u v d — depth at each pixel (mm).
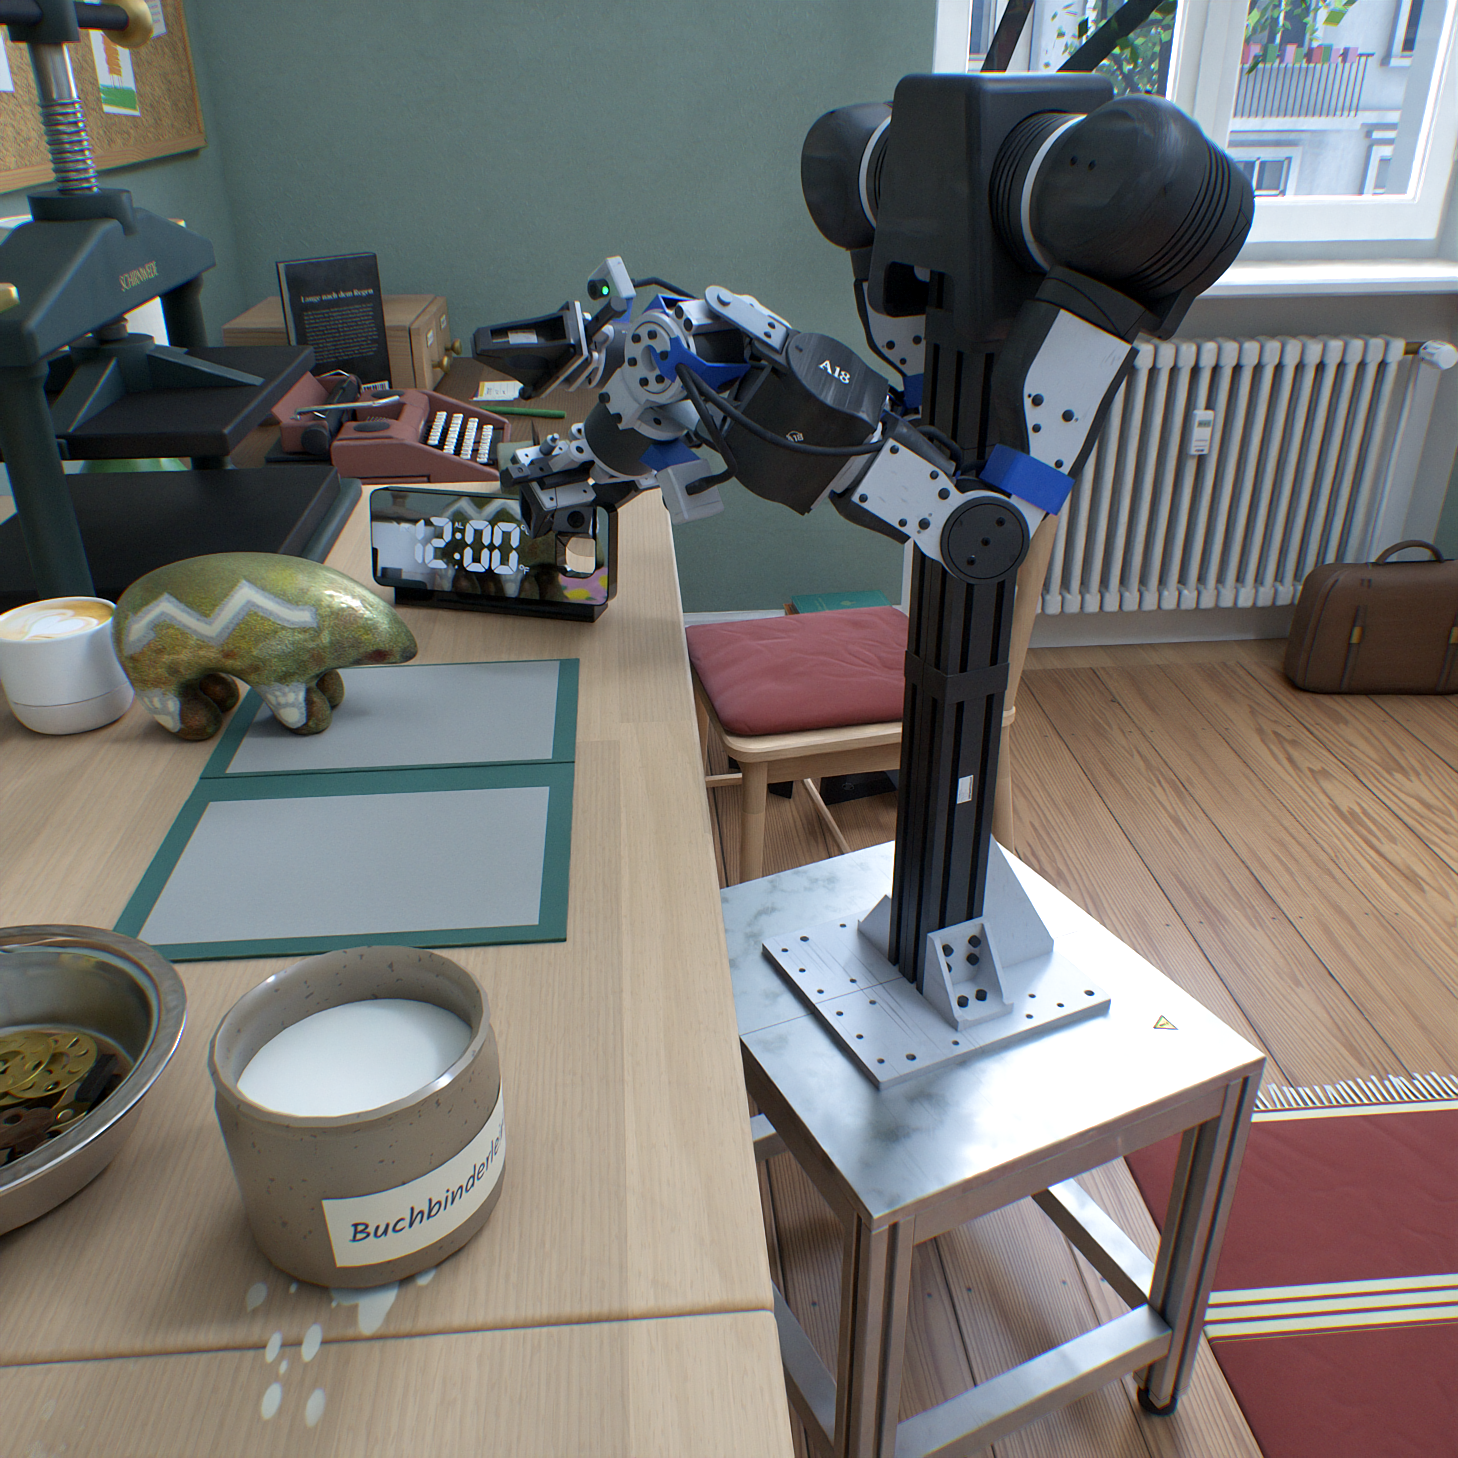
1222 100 2637
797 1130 1094
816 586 2851
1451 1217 1570
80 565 872
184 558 969
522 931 625
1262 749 2638
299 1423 403
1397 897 2175
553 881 663
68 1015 558
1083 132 782
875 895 1365
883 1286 1030
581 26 2325
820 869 1409
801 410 794
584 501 889
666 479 842
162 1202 482
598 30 2330
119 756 789
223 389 983
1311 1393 1365
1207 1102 1135
